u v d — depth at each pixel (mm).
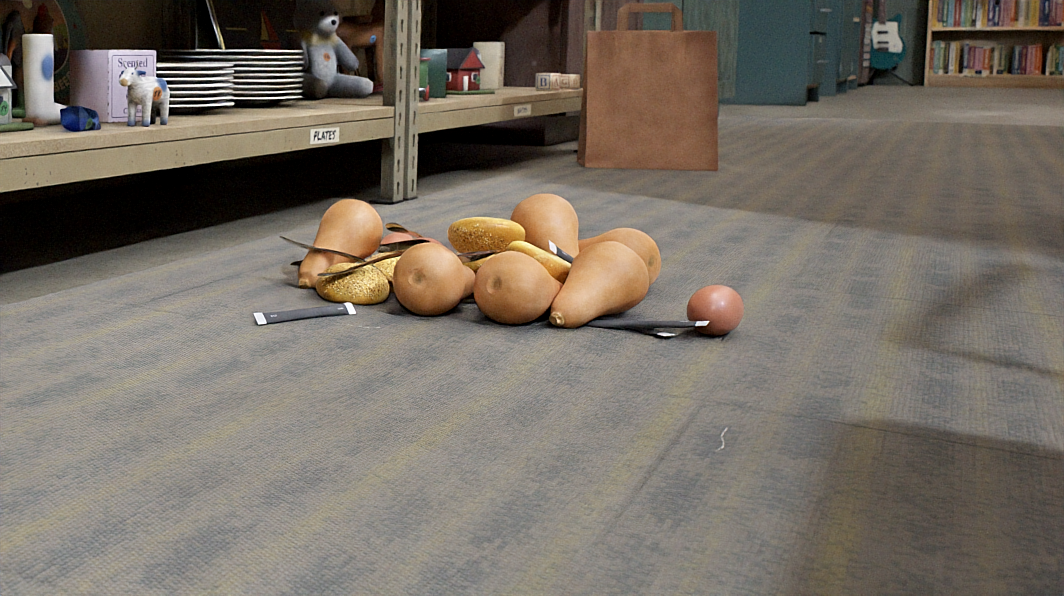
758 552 569
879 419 777
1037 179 2283
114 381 860
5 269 1304
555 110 2602
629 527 598
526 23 3053
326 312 1070
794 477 670
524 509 622
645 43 2488
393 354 940
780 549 573
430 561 558
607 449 716
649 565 554
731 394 833
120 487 651
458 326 1037
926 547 576
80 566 551
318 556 563
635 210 1808
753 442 730
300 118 1599
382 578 539
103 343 971
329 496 639
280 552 567
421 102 2040
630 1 3526
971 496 642
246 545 575
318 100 2107
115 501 630
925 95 6999
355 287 1120
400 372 887
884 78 9360
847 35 7015
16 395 824
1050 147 3076
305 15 2185
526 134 3076
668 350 956
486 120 2226
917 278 1268
